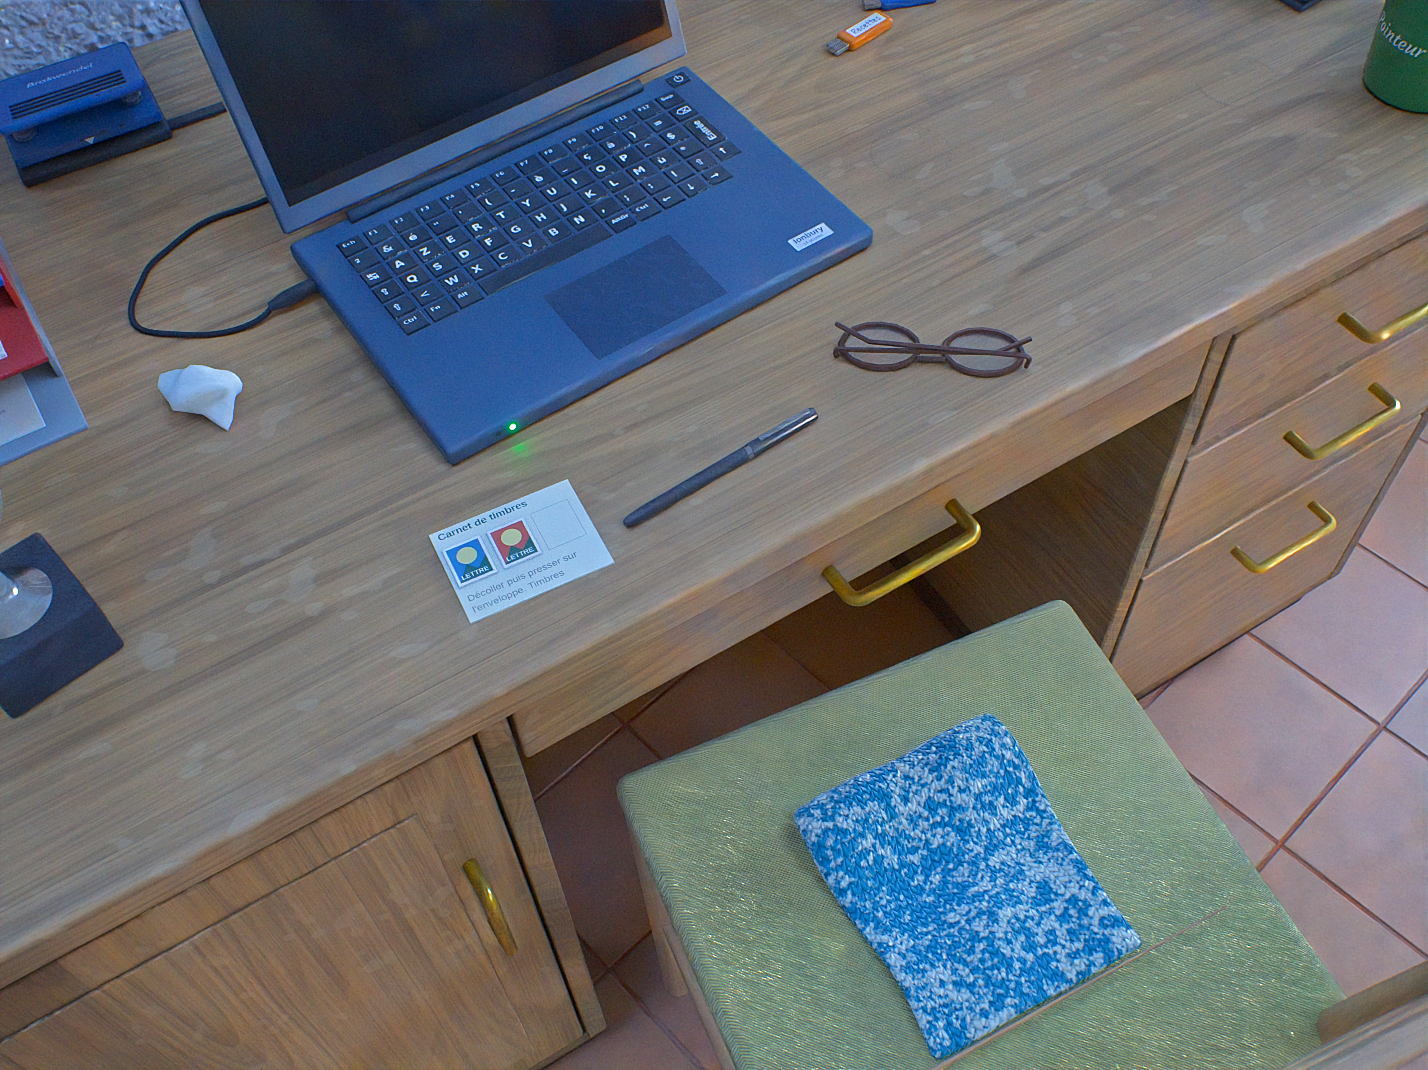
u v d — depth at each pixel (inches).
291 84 35.72
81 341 36.93
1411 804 59.66
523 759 62.36
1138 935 38.62
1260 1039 36.91
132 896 28.27
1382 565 66.70
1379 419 47.17
